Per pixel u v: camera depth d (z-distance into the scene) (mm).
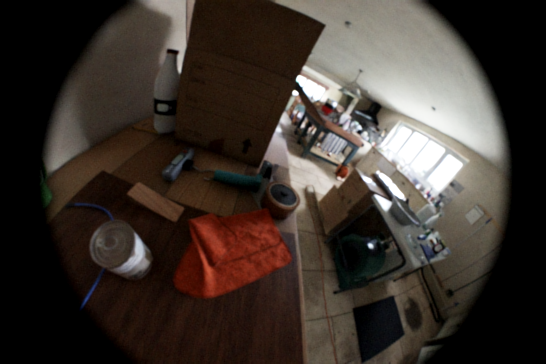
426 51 628
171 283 153
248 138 417
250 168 468
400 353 493
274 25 207
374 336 649
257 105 353
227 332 134
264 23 204
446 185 1691
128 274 108
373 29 859
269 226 317
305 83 6097
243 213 315
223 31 217
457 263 1044
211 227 249
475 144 995
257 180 366
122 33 148
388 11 511
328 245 1335
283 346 138
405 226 775
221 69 289
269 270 239
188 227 237
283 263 261
